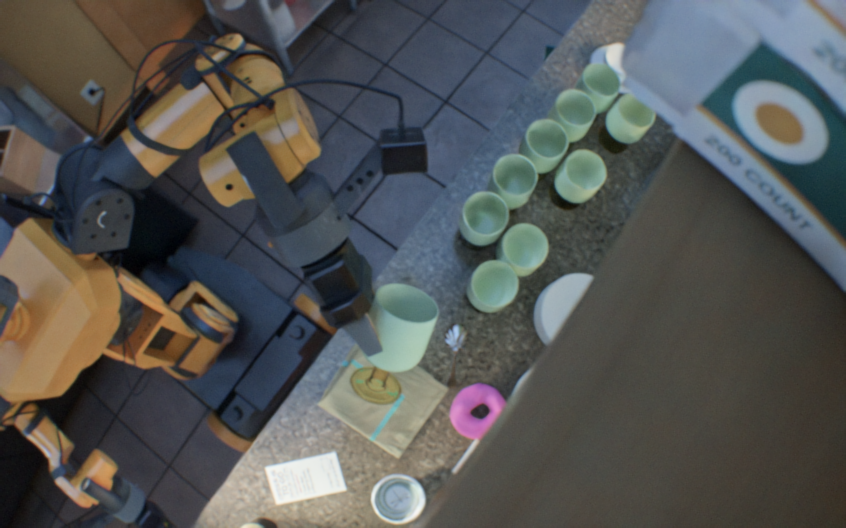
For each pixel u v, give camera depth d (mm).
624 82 274
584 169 1027
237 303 1892
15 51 1369
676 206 273
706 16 192
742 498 247
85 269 721
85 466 959
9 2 1215
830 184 209
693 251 269
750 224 271
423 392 1025
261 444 1012
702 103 238
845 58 141
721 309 264
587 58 1140
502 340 1043
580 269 1064
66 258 707
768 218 272
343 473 1004
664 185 275
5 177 1037
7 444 1536
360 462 1007
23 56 1416
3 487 1625
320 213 576
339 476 1002
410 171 557
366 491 998
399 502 986
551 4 2275
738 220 272
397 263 1067
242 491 997
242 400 1796
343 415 1012
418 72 2214
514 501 250
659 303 265
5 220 682
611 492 250
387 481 986
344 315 606
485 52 2232
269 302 1892
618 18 1161
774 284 266
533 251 1008
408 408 1020
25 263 681
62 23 1482
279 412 1023
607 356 261
